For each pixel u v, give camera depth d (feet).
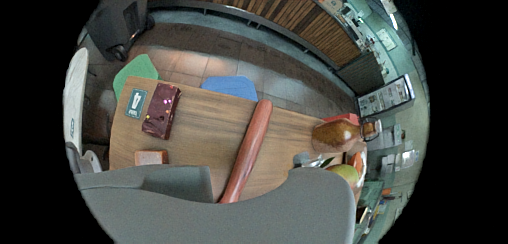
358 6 4.298
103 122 1.710
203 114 0.712
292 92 4.451
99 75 1.712
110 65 2.027
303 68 5.216
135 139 0.506
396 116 3.645
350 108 6.650
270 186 0.741
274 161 0.799
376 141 4.910
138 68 1.392
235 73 3.751
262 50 4.492
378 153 4.964
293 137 0.908
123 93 0.517
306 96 4.727
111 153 0.386
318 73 5.705
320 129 0.914
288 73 4.665
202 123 0.697
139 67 1.403
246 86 2.033
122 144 0.452
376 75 4.630
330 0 2.189
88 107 1.308
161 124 0.527
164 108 0.551
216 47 3.763
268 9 3.507
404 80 2.027
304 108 4.491
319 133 0.904
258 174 0.736
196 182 0.224
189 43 3.434
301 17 3.520
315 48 4.974
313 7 2.877
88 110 1.300
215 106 0.752
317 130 0.946
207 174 0.295
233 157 0.711
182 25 3.507
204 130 0.691
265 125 0.720
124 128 0.483
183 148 0.619
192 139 0.652
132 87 0.556
